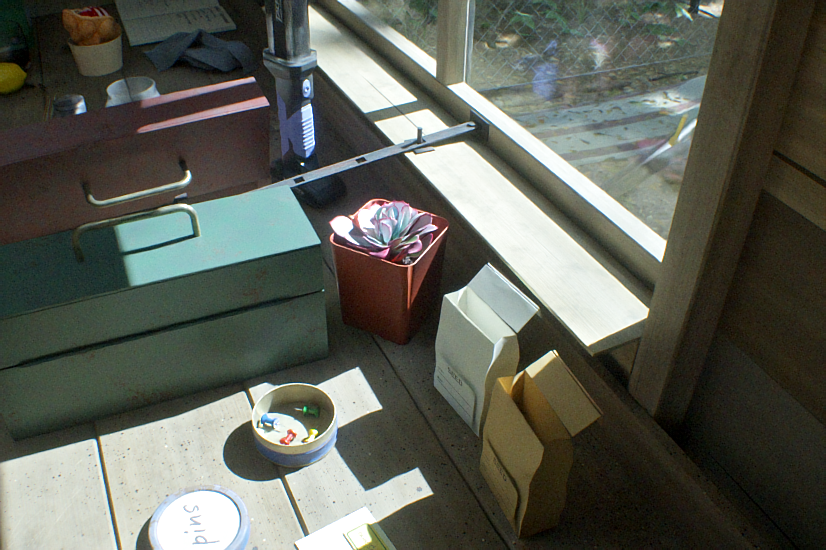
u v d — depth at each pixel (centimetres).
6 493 58.5
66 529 56.1
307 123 89.6
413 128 85.6
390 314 71.5
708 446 58.8
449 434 64.7
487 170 78.1
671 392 57.2
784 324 48.6
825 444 47.3
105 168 73.0
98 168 72.6
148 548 55.1
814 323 46.2
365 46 107.5
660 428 57.3
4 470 60.4
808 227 44.9
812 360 47.0
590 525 57.3
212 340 65.3
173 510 56.6
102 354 61.5
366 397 68.0
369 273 69.5
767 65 41.0
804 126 43.2
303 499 59.1
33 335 57.8
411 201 89.9
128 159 73.6
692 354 55.3
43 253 62.3
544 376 54.7
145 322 61.4
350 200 94.7
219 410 66.5
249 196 69.7
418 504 58.9
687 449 61.6
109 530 56.2
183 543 54.3
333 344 73.6
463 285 81.2
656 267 62.0
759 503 54.6
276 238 64.3
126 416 65.7
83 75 127.5
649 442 57.1
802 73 42.3
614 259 66.5
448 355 64.5
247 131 78.2
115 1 158.2
